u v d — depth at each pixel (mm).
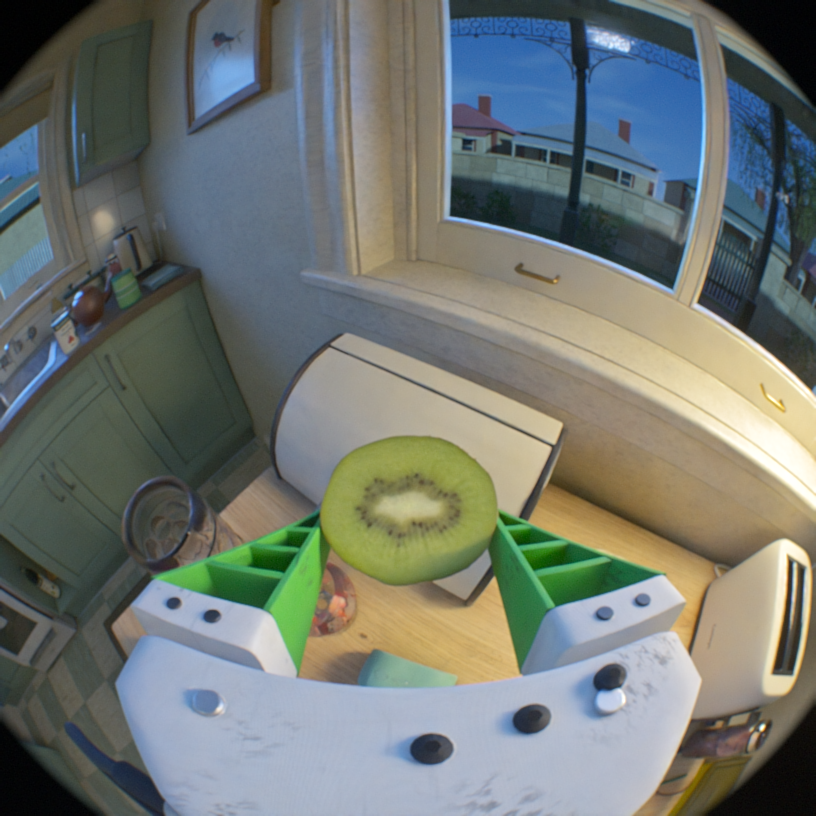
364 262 495
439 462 112
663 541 387
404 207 473
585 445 439
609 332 386
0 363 484
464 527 100
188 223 738
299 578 77
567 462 480
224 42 231
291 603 69
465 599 362
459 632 340
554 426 360
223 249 704
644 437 349
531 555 84
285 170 437
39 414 502
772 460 205
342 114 309
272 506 474
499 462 341
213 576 72
